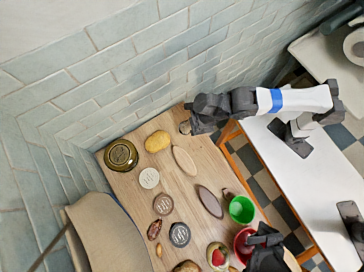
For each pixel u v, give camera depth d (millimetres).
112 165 850
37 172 496
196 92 1073
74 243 366
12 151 453
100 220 444
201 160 940
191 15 586
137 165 933
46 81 498
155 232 822
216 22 679
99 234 404
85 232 374
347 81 1123
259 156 1040
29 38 404
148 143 904
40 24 394
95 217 439
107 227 444
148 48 598
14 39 392
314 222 927
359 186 974
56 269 391
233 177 916
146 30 539
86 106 658
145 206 881
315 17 1147
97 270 347
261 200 1632
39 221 413
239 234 842
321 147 1029
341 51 1182
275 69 1568
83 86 578
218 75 1047
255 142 1036
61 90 546
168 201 864
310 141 1038
